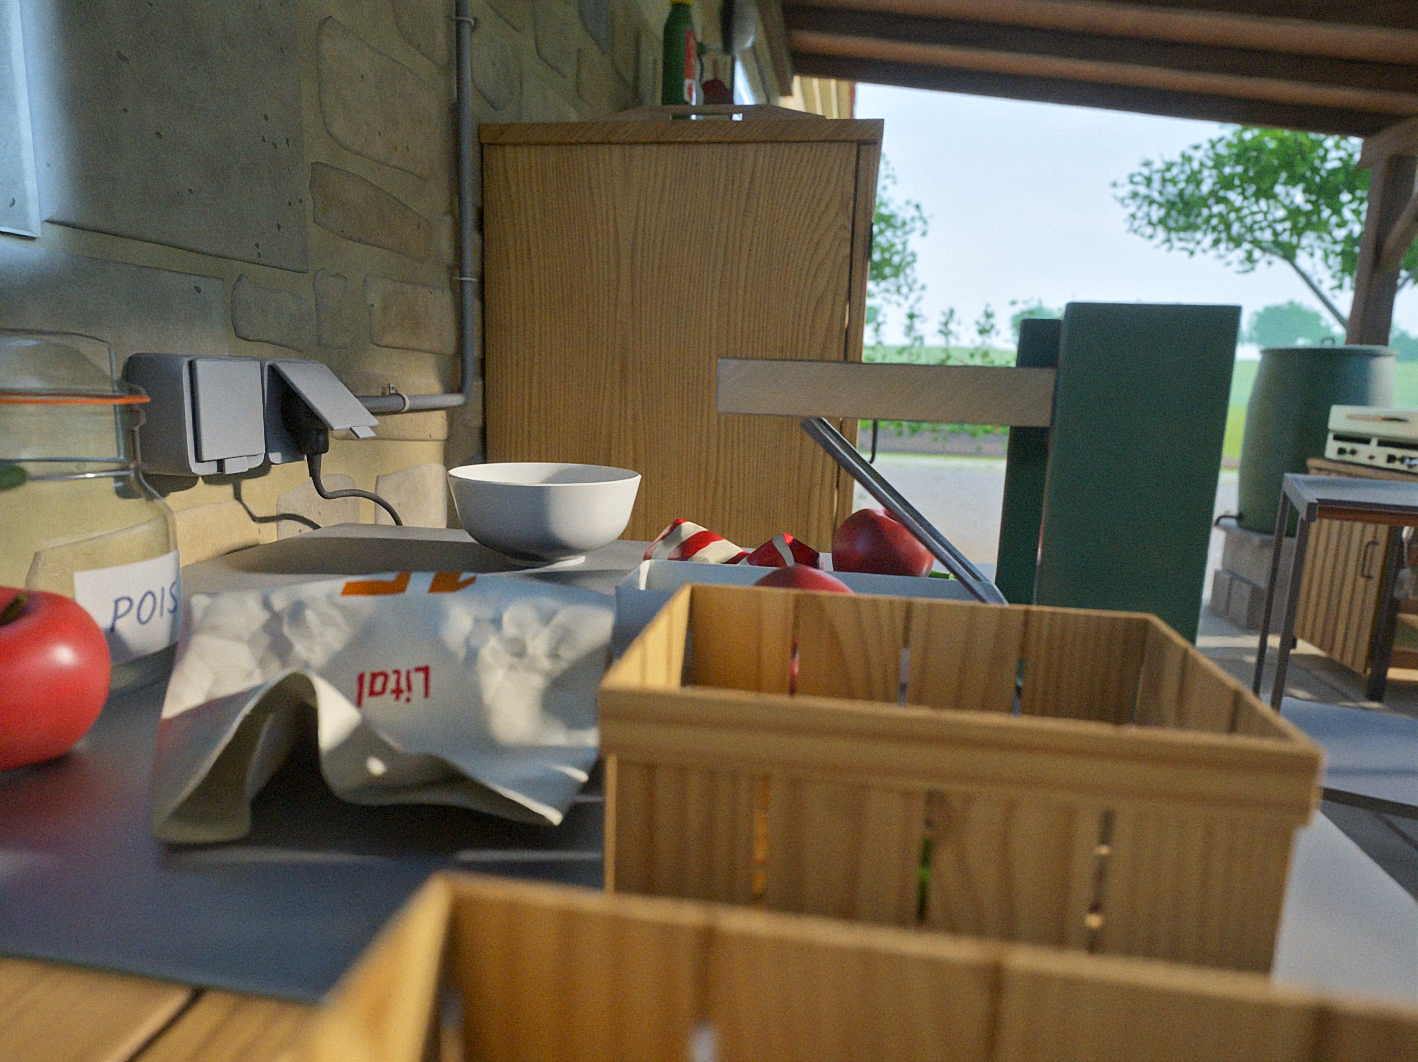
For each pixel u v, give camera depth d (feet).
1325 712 5.007
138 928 0.774
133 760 1.096
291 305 2.505
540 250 3.655
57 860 0.874
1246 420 13.280
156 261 2.037
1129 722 1.059
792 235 3.480
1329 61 12.337
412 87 3.087
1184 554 1.279
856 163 3.737
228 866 0.874
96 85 1.821
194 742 0.987
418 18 3.096
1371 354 12.069
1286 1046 0.393
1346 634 10.568
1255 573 13.084
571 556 2.239
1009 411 1.301
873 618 1.089
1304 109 14.187
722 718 0.735
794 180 3.443
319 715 1.154
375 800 0.918
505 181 3.630
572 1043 0.455
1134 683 1.050
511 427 3.808
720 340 3.597
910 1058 0.425
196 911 0.801
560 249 3.641
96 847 0.899
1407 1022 0.383
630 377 3.684
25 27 1.670
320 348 2.685
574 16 4.740
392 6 2.948
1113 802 0.693
